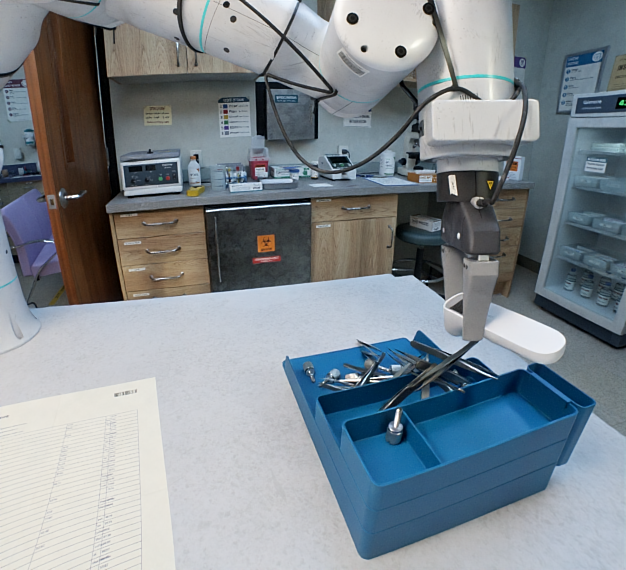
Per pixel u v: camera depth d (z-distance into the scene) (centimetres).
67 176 136.2
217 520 32.4
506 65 28.7
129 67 166.1
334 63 33.7
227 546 30.0
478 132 27.8
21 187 310.1
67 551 29.2
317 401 38.9
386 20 27.8
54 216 125.3
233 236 178.2
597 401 148.0
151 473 37.4
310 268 195.4
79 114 153.9
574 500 32.7
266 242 183.7
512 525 30.7
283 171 221.6
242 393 51.2
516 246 239.2
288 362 52.3
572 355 181.6
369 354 52.6
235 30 37.4
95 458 38.9
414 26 28.0
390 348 60.4
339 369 55.5
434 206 267.2
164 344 63.1
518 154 285.1
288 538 30.7
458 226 32.3
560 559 28.2
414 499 26.9
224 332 67.2
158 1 36.6
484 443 31.5
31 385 50.6
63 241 129.0
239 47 38.9
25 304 64.6
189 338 65.1
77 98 151.1
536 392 35.2
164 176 171.9
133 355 59.6
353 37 28.2
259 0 36.3
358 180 213.2
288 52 38.7
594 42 225.0
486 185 31.3
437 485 27.1
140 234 169.6
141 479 36.6
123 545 29.8
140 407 47.6
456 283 39.6
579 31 233.4
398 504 26.5
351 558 28.8
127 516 32.4
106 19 43.2
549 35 255.1
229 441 42.5
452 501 28.9
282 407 48.4
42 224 274.5
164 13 37.4
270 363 58.1
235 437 43.1
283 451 41.0
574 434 31.8
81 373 54.1
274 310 75.3
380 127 244.9
